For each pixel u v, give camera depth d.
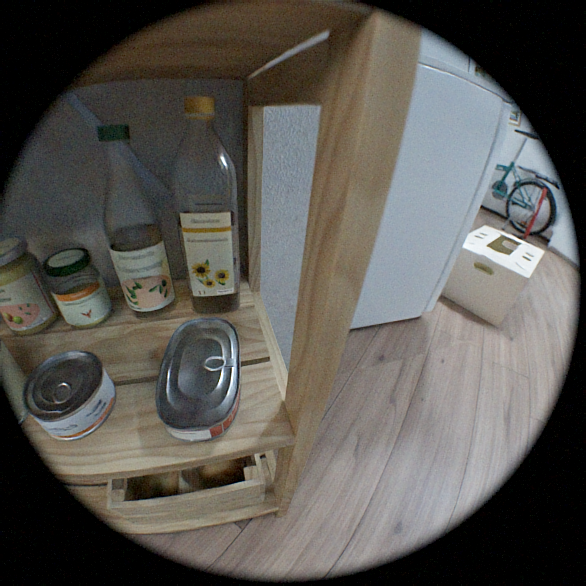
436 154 0.619
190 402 0.243
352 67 0.092
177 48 0.140
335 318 0.154
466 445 0.622
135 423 0.242
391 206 0.676
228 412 0.235
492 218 2.427
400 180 0.637
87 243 0.381
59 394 0.218
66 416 0.200
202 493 0.344
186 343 0.304
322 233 0.139
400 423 0.679
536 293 1.290
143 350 0.320
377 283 0.834
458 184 0.692
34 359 0.287
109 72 0.198
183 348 0.297
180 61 0.183
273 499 0.443
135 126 0.313
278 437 0.245
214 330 0.325
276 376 0.324
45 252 0.366
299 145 0.387
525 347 0.936
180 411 0.234
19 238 0.289
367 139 0.097
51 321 0.334
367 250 0.130
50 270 0.279
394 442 0.634
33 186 0.309
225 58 0.176
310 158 0.404
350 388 0.767
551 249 1.879
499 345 0.943
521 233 2.143
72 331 0.333
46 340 0.315
